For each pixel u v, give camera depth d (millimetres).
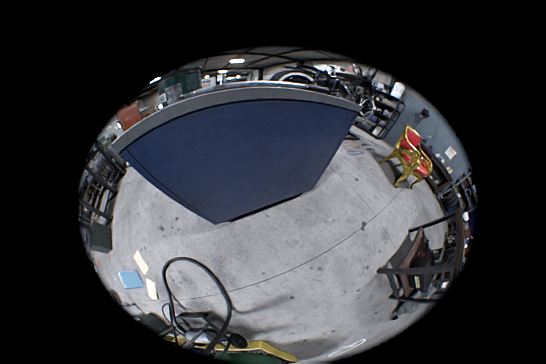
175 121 116
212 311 477
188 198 351
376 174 1277
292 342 323
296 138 318
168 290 477
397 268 516
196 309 455
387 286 601
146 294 363
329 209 957
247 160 332
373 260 750
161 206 851
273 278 679
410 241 834
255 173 410
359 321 414
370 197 1064
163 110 74
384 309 439
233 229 826
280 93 145
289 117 228
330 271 715
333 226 887
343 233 863
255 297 595
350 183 1125
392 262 728
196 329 249
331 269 723
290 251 780
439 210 1201
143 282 436
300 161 454
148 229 724
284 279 680
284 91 140
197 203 403
